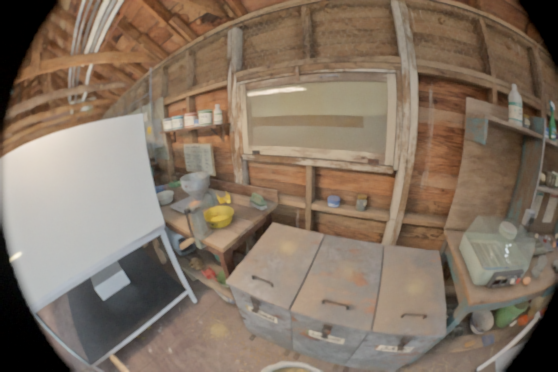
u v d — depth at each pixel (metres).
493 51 0.440
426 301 0.553
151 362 0.601
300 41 1.041
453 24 0.539
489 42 0.398
